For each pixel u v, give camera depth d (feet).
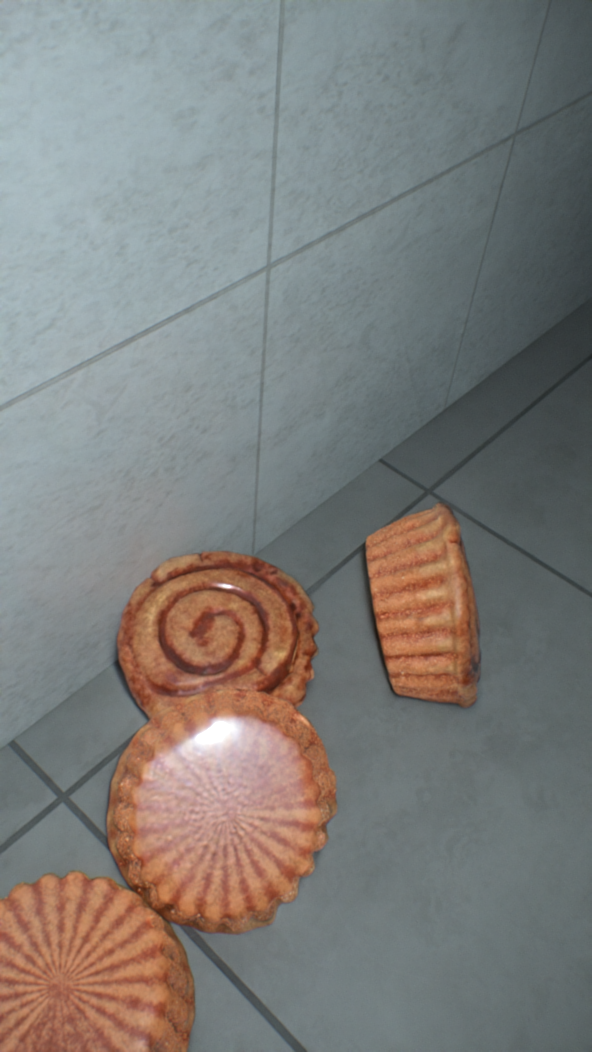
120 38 0.914
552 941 1.329
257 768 1.228
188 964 1.248
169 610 1.477
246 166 1.153
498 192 1.727
